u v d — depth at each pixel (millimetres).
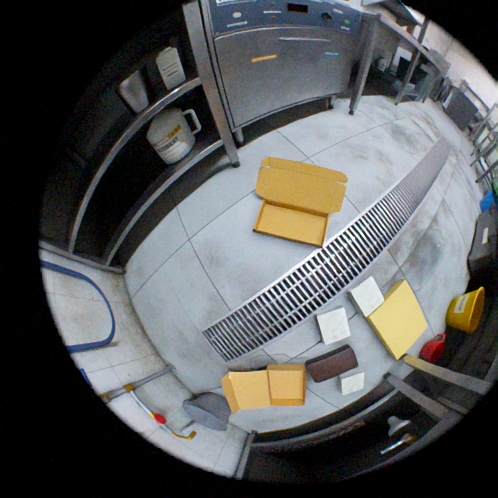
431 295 562
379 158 748
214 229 639
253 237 632
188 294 566
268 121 803
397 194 695
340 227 646
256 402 363
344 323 501
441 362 410
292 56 347
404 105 1002
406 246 628
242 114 533
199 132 540
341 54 381
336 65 458
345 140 770
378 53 797
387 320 502
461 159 875
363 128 810
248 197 675
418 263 607
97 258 321
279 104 589
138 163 519
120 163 545
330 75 522
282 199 619
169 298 555
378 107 912
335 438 173
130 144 575
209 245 622
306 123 800
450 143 924
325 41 261
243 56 269
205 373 461
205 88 284
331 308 558
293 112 830
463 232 651
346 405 410
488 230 435
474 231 657
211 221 649
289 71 427
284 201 621
